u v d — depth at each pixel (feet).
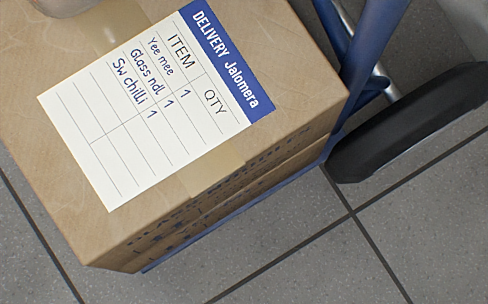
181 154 3.220
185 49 3.250
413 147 4.210
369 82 3.940
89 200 3.210
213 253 4.657
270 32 3.259
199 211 3.742
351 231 4.670
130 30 3.258
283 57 3.252
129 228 3.202
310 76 3.246
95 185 3.211
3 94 3.241
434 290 4.647
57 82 3.244
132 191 3.209
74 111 3.232
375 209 4.680
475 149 4.709
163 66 3.245
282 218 4.674
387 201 4.684
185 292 4.639
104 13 3.263
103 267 3.539
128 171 3.215
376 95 4.428
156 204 3.209
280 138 3.231
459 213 4.681
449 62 4.747
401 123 4.064
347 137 4.218
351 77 3.439
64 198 3.211
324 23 3.591
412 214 4.679
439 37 4.758
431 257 4.661
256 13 3.264
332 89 3.242
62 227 3.203
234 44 3.255
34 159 3.222
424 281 4.651
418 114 4.059
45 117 3.234
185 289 4.640
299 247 4.662
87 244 3.198
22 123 3.232
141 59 3.247
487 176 4.698
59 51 3.253
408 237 4.669
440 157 4.705
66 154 3.223
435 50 4.752
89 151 3.220
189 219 3.790
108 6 3.265
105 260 3.382
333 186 4.689
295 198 4.683
